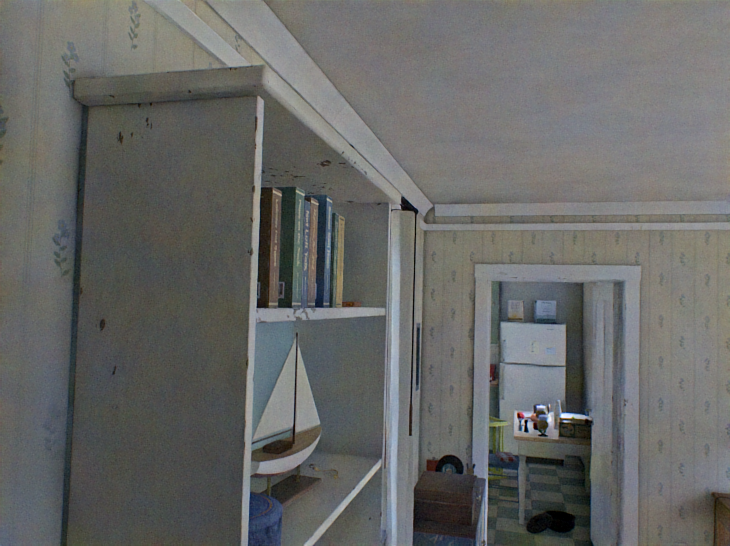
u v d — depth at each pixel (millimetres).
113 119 895
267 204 971
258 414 1528
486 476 4139
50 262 855
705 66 1702
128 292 873
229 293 833
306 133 1026
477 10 1416
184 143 863
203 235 848
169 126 871
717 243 3780
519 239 4082
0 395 776
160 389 852
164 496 842
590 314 6901
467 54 1666
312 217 1159
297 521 1178
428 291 4218
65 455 885
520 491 5121
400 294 2726
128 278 874
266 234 969
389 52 1667
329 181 1432
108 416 871
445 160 2899
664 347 3825
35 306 830
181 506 835
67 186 885
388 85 1920
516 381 7125
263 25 1469
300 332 1753
